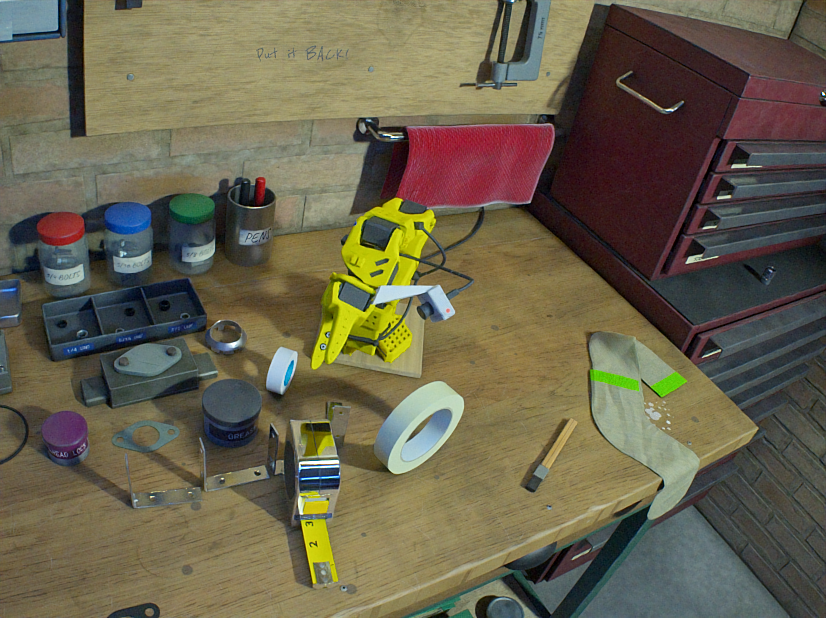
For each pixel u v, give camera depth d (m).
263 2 0.831
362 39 0.937
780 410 1.683
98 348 0.825
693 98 0.989
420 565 0.686
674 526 1.918
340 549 0.683
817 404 1.579
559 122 1.282
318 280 1.044
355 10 0.902
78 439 0.675
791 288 1.239
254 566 0.646
